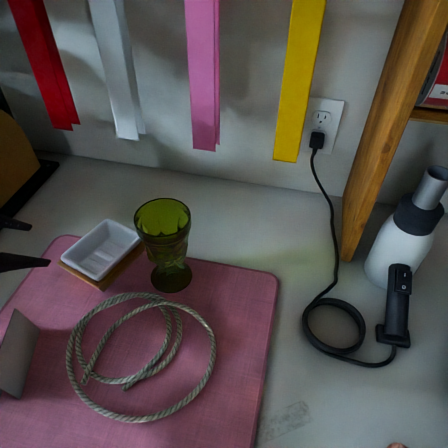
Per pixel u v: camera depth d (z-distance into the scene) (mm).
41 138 893
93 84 756
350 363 550
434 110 492
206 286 636
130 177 847
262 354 553
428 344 573
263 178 829
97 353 539
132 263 669
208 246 705
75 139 871
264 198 804
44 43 531
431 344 573
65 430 478
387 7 552
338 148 735
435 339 579
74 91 778
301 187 823
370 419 497
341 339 577
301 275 661
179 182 837
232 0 592
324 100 666
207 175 859
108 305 596
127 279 644
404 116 471
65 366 536
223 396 510
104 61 530
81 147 885
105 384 519
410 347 569
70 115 639
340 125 700
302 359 553
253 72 666
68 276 646
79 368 534
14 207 755
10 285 637
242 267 666
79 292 624
